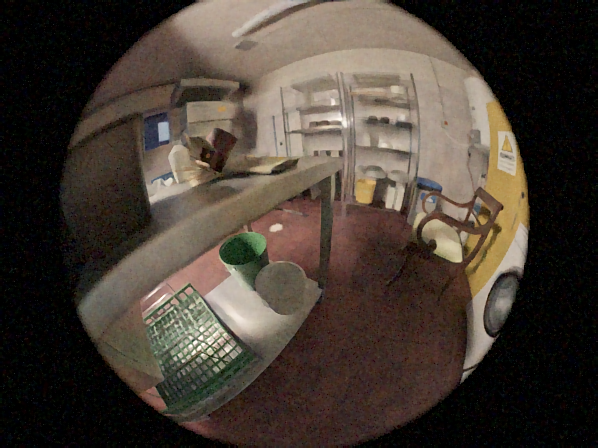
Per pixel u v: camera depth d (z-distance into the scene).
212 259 1.279
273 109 2.098
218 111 1.483
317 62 1.204
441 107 0.604
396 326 0.528
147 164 1.230
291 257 1.264
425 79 0.502
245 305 0.641
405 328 0.486
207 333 0.442
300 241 1.463
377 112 1.273
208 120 1.361
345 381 0.318
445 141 0.827
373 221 1.651
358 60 0.897
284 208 2.233
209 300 0.647
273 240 1.518
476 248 0.245
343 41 0.652
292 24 0.402
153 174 1.377
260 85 1.911
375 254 1.149
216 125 1.560
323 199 0.457
